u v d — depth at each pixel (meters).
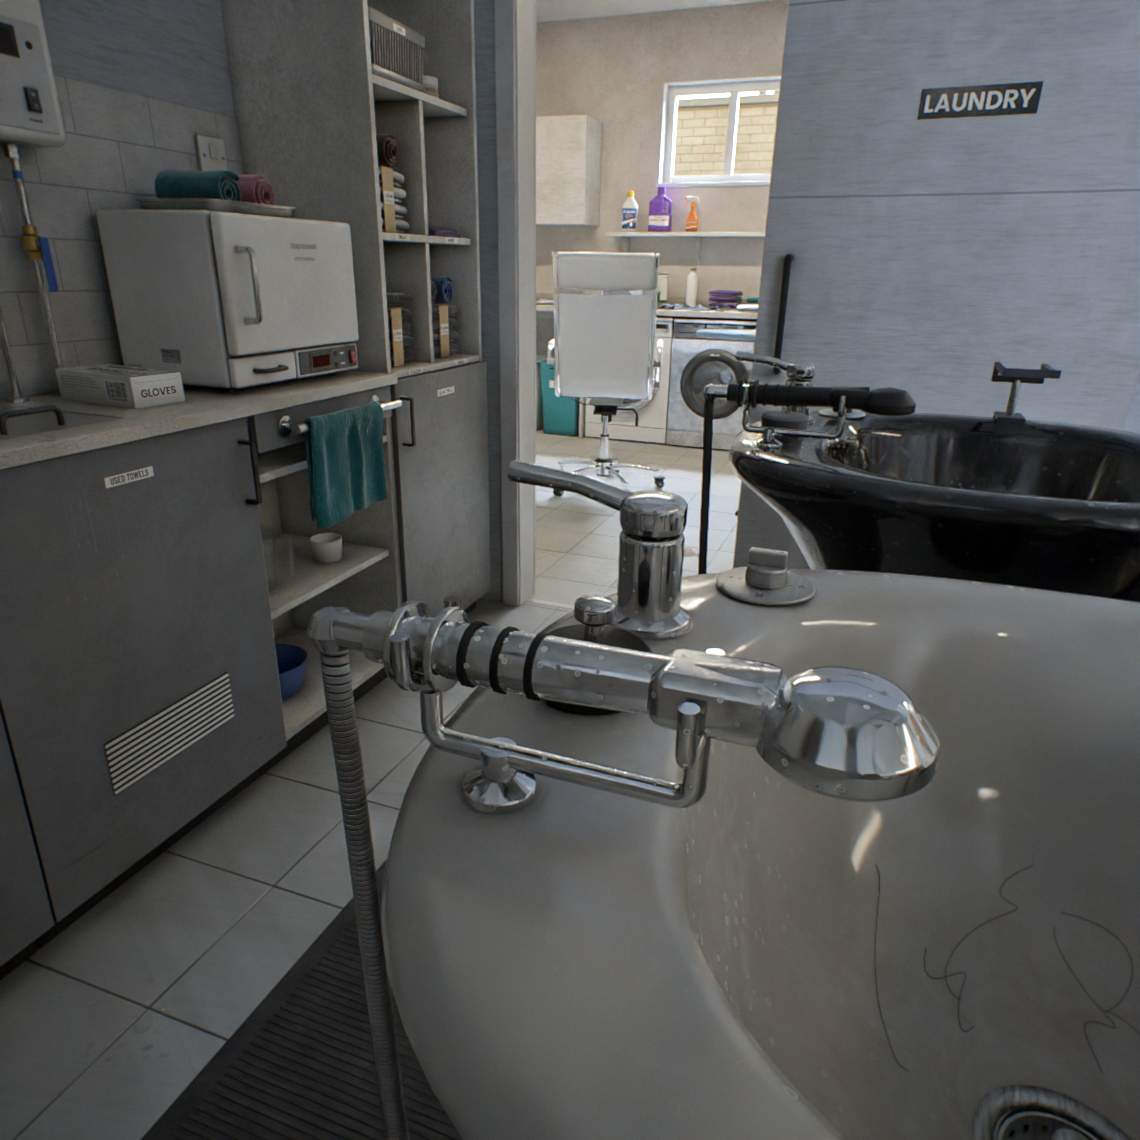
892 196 2.105
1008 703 0.594
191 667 1.639
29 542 1.288
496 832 0.338
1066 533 0.835
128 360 1.812
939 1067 0.497
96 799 1.475
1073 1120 0.479
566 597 3.077
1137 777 0.569
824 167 2.139
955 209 2.067
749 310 5.214
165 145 1.894
